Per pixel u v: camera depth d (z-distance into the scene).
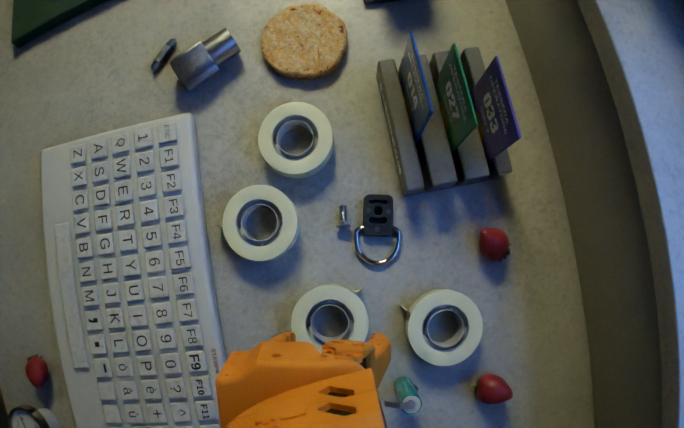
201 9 0.367
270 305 0.342
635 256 0.250
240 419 0.160
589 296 0.321
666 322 0.205
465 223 0.343
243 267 0.346
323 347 0.202
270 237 0.329
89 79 0.365
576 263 0.337
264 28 0.352
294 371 0.182
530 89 0.351
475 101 0.318
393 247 0.343
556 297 0.335
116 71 0.365
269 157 0.333
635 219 0.244
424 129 0.320
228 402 0.183
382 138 0.351
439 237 0.343
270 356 0.188
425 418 0.330
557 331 0.333
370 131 0.352
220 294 0.344
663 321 0.208
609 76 0.224
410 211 0.345
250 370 0.183
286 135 0.354
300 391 0.171
